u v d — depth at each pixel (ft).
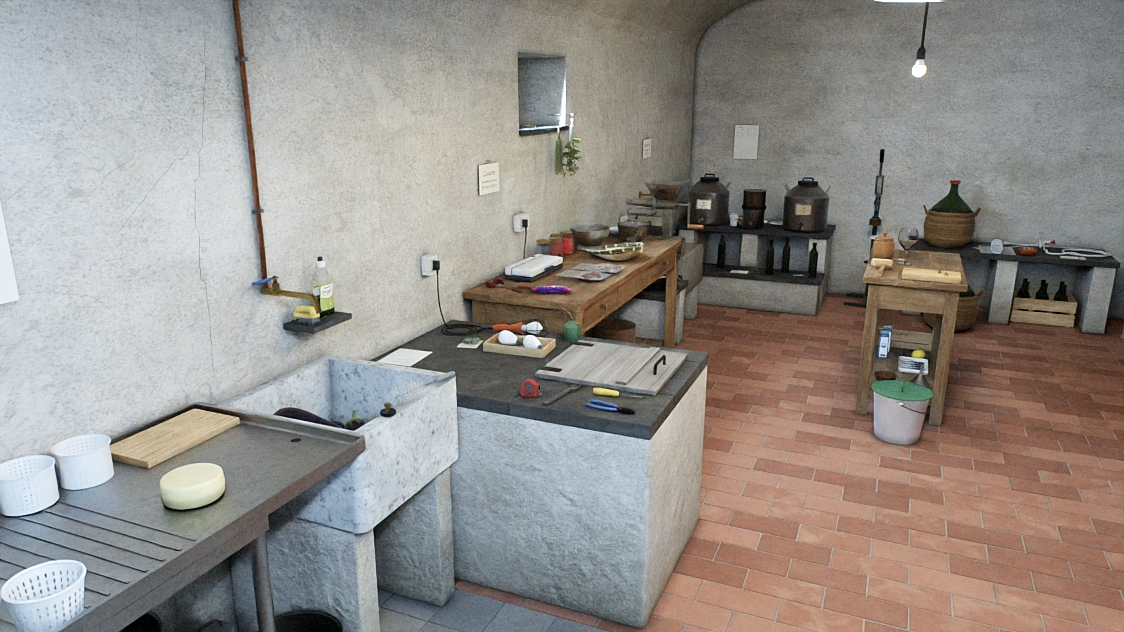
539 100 15.284
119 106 6.639
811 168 22.940
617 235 16.910
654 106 20.259
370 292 10.063
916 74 13.734
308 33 8.563
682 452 9.676
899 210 22.282
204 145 7.465
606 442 8.434
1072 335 19.498
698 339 19.165
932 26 20.884
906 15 21.054
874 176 22.326
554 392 9.092
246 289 8.134
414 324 11.090
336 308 9.477
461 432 9.175
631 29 17.839
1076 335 19.498
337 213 9.308
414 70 10.425
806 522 11.051
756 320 20.756
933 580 9.767
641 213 16.480
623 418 8.370
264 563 5.963
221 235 7.761
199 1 7.247
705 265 22.653
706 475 12.392
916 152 21.757
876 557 10.252
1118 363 17.505
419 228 10.936
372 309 10.141
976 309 19.537
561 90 15.061
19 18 5.847
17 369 6.100
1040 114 20.416
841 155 22.532
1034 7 19.921
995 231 21.467
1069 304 19.996
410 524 9.095
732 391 15.857
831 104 22.304
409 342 10.902
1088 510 11.409
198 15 7.252
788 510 11.364
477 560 9.556
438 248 11.445
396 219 10.416
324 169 9.023
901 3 21.032
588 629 8.859
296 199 8.654
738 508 11.419
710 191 22.621
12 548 5.378
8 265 5.922
